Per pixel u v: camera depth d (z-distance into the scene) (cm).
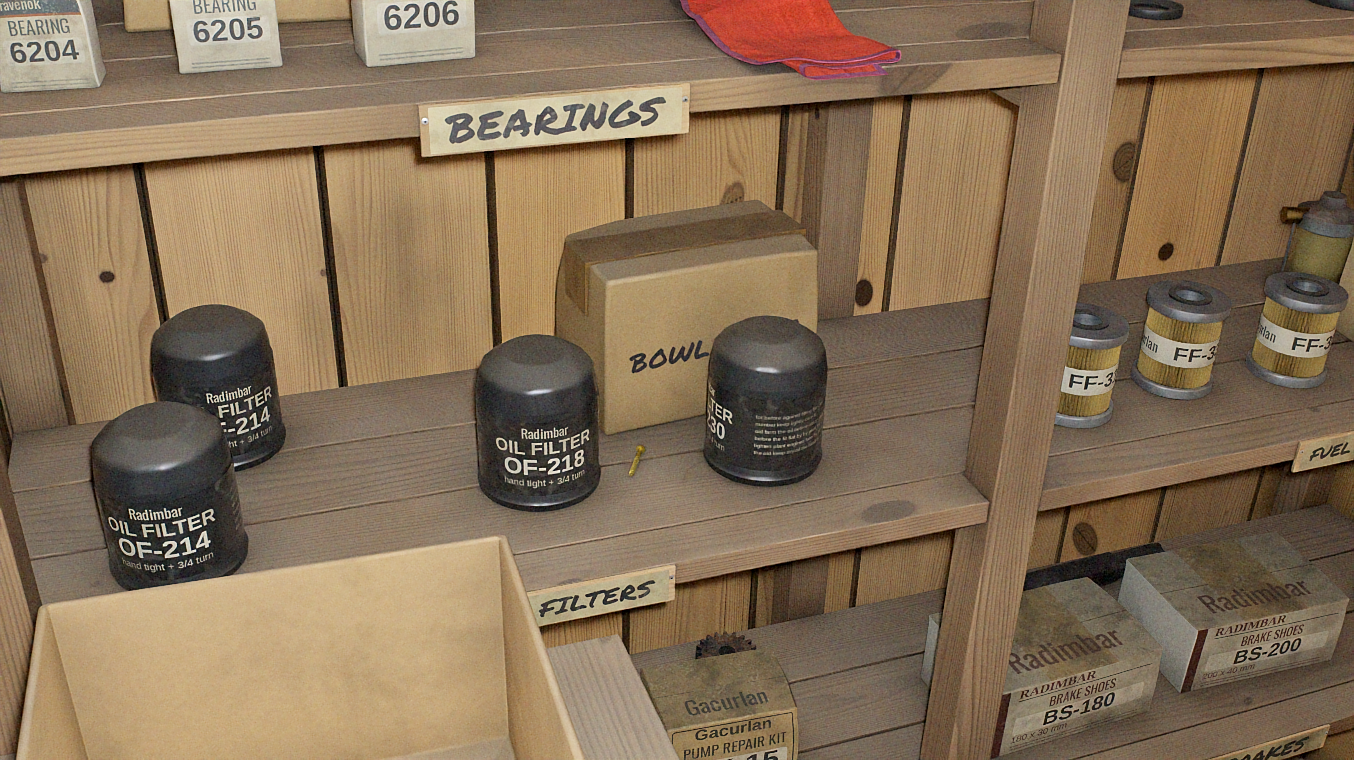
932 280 141.9
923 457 109.0
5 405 114.8
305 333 121.1
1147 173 144.9
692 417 113.9
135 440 86.9
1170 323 116.4
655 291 106.3
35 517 98.6
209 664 70.6
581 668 85.7
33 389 108.3
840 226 127.0
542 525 99.5
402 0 78.8
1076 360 111.3
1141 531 172.3
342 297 120.8
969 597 109.0
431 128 74.7
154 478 86.3
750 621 157.3
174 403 91.1
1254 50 91.7
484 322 126.7
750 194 129.7
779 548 98.5
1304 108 148.1
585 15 92.3
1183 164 146.0
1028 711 129.0
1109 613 137.2
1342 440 114.2
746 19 87.5
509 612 72.0
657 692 123.3
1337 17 98.9
